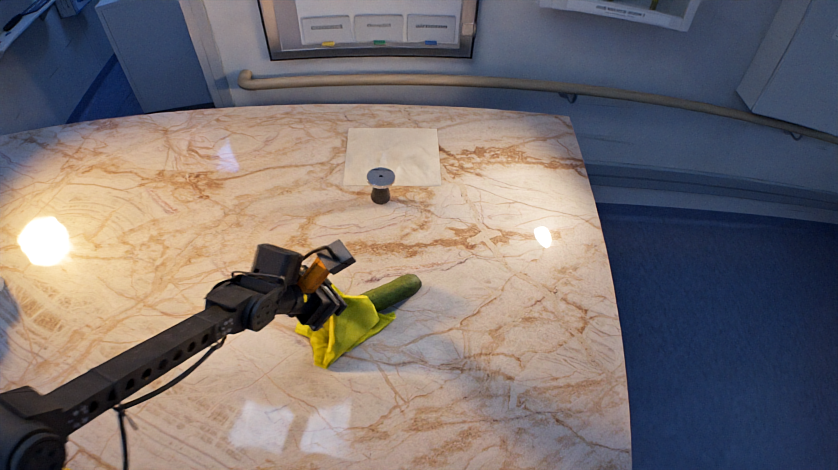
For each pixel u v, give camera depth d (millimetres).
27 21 1698
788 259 1957
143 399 461
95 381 411
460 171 1156
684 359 1738
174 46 2000
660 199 1957
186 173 1187
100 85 2772
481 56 1344
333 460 833
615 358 907
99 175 1207
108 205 1148
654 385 1694
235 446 848
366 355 933
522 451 827
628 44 1221
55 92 2302
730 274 1926
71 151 1271
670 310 1851
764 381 1653
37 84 2115
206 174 1181
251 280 704
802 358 1684
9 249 1097
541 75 1394
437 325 959
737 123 1447
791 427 1529
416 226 1077
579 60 1315
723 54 1167
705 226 2065
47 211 1154
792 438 1503
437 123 1244
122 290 1020
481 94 1495
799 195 1751
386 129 1234
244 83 1368
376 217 1093
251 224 1095
